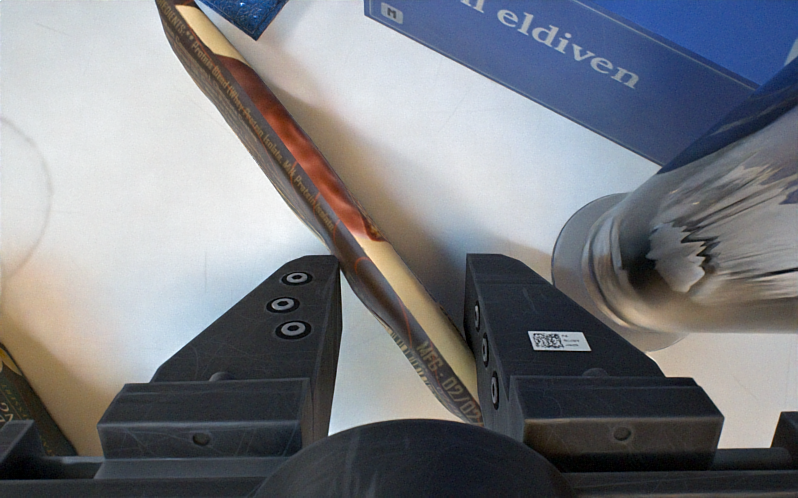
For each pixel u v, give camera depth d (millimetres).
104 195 228
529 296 159
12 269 222
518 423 109
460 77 240
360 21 243
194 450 106
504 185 233
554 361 132
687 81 184
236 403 109
